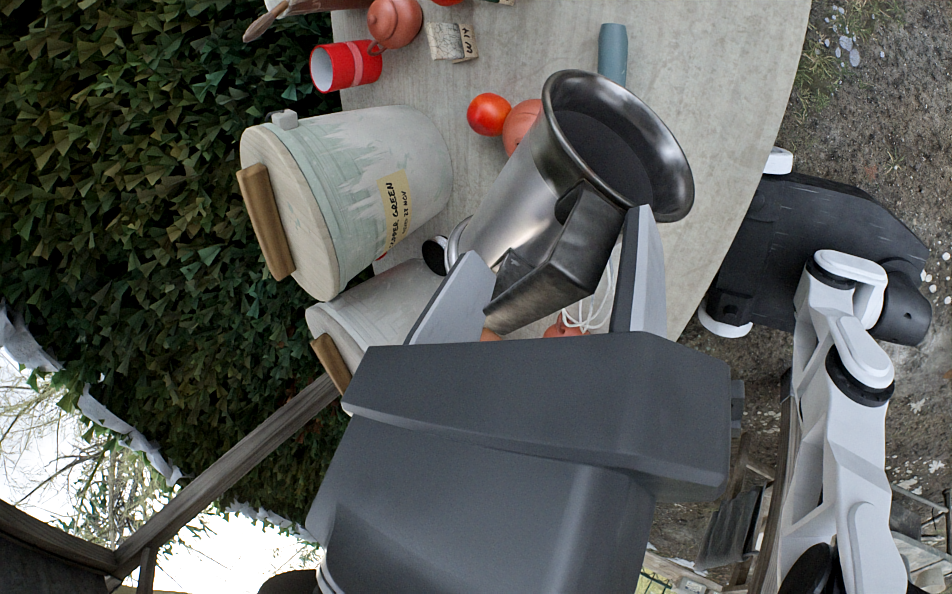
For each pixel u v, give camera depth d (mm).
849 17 299
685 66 227
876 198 487
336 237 343
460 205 524
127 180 389
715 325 889
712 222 295
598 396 51
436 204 500
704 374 51
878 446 218
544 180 126
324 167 324
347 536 62
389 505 64
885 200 466
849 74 389
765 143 217
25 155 199
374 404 87
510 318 136
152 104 375
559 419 53
